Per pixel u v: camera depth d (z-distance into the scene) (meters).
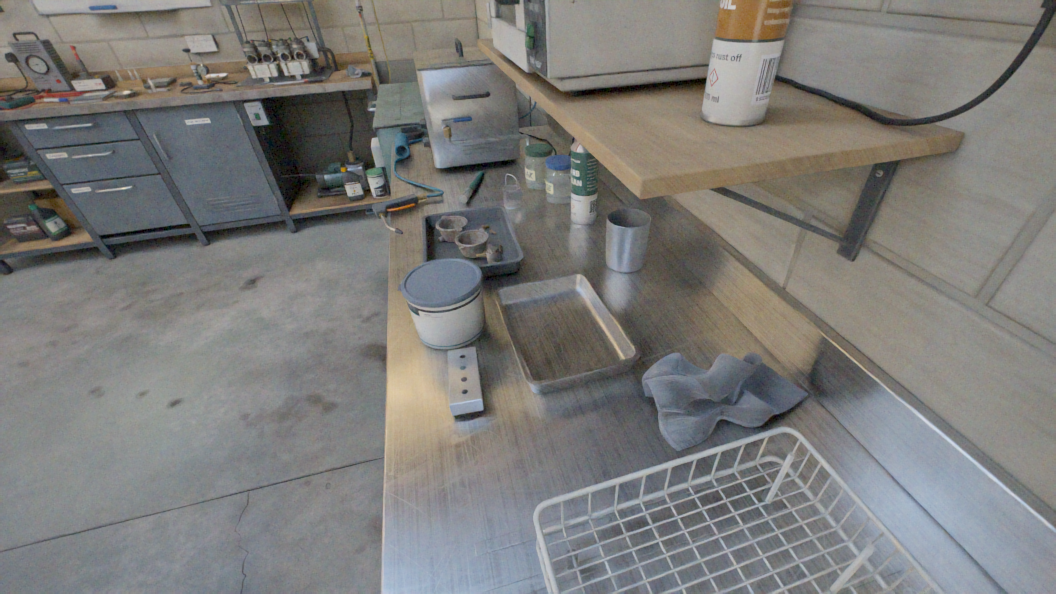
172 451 1.655
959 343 0.454
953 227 0.440
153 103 2.391
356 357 2.028
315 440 1.674
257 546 1.370
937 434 0.471
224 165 2.676
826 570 0.425
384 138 1.749
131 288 2.542
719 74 0.431
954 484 0.463
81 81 2.541
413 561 0.476
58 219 2.706
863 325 0.559
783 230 0.663
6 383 1.965
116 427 1.752
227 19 2.771
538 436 0.597
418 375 0.694
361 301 2.372
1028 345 0.400
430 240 1.024
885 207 0.504
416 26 3.055
